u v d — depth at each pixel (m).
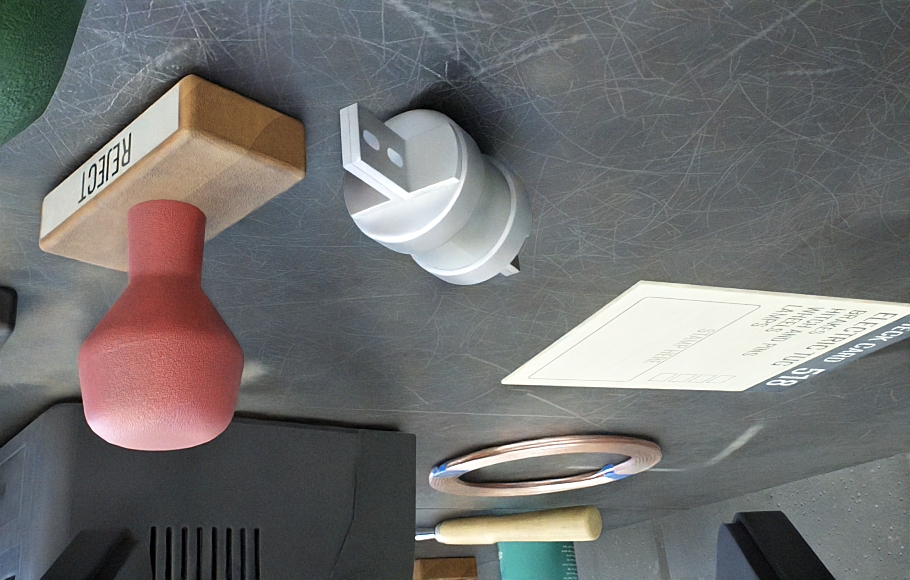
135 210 0.186
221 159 0.174
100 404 0.166
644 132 0.207
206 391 0.169
